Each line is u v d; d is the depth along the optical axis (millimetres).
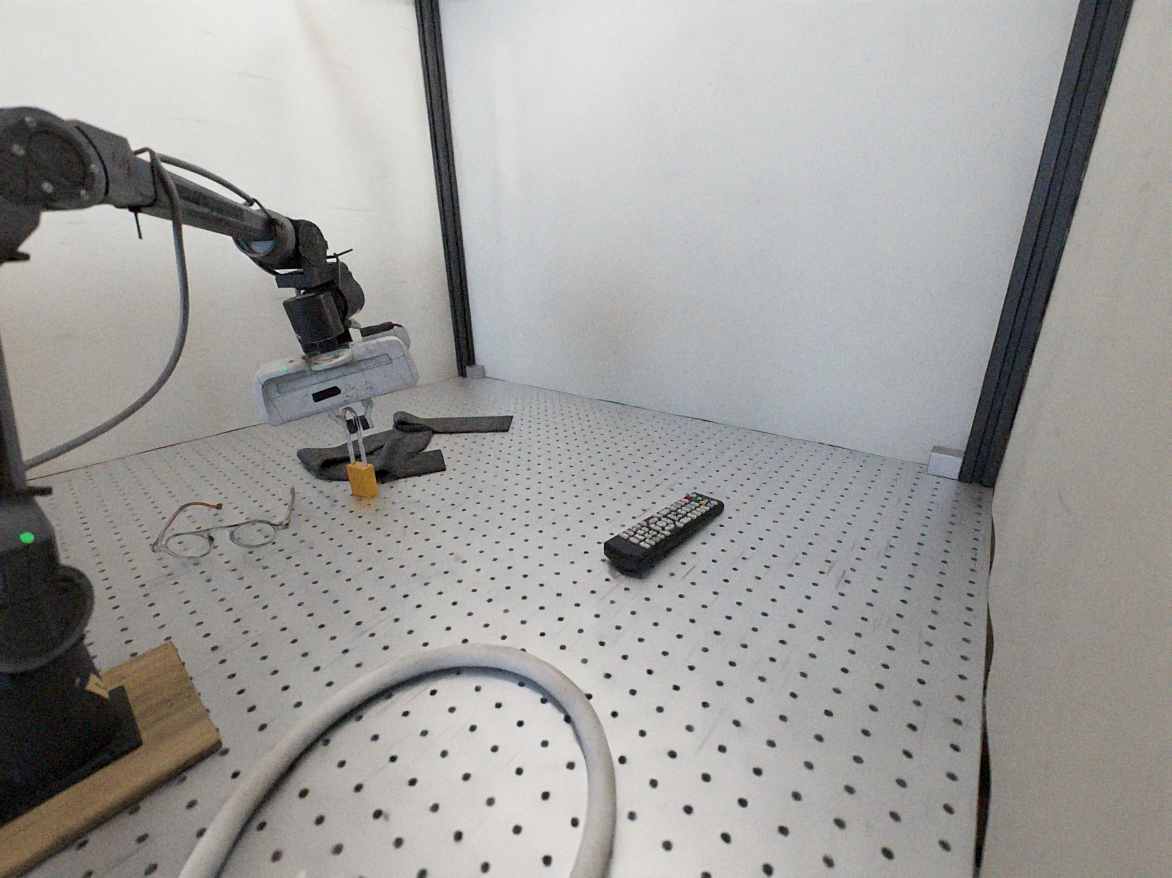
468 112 1187
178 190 398
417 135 1212
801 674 394
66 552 594
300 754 338
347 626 458
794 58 725
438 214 1303
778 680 385
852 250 748
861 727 345
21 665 280
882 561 528
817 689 376
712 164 849
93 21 766
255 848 283
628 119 925
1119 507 201
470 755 334
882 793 302
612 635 437
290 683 397
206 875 260
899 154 677
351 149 1101
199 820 299
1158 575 145
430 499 701
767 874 272
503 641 435
